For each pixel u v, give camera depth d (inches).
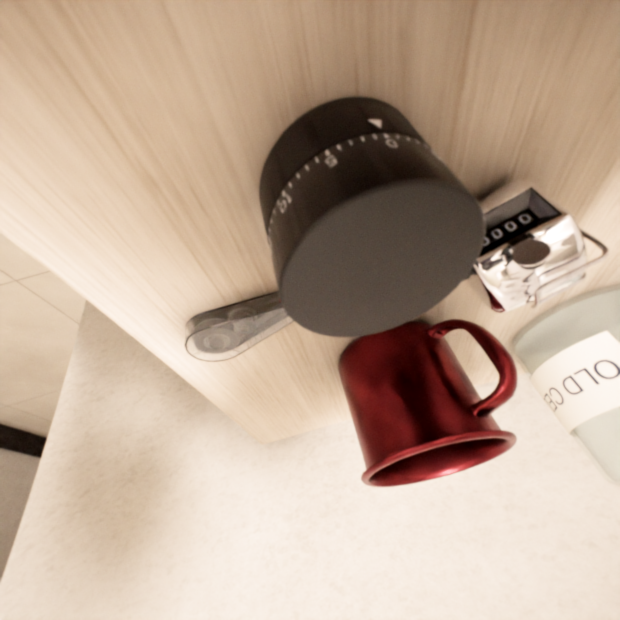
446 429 6.90
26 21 3.47
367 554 13.26
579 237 4.89
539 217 5.18
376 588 12.69
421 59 4.32
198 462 16.67
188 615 13.52
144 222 5.20
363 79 4.33
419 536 13.23
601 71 4.96
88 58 3.72
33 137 4.16
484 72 4.60
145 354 21.35
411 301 4.76
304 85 4.24
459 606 12.04
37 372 58.09
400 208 3.46
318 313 4.54
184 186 4.89
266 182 4.65
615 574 11.83
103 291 6.08
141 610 13.97
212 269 6.16
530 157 5.75
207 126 4.37
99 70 3.80
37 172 4.44
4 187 4.52
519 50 4.51
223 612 13.31
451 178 3.50
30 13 3.44
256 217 5.50
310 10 3.76
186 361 8.25
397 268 4.16
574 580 11.90
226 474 16.05
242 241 5.81
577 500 12.96
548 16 4.32
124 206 4.96
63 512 16.86
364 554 13.28
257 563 13.87
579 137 5.67
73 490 17.36
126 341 22.34
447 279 4.53
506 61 4.56
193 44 3.77
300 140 4.20
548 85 4.92
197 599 13.71
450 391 7.46
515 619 11.67
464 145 5.31
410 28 4.06
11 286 44.15
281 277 3.89
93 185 4.66
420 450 6.71
